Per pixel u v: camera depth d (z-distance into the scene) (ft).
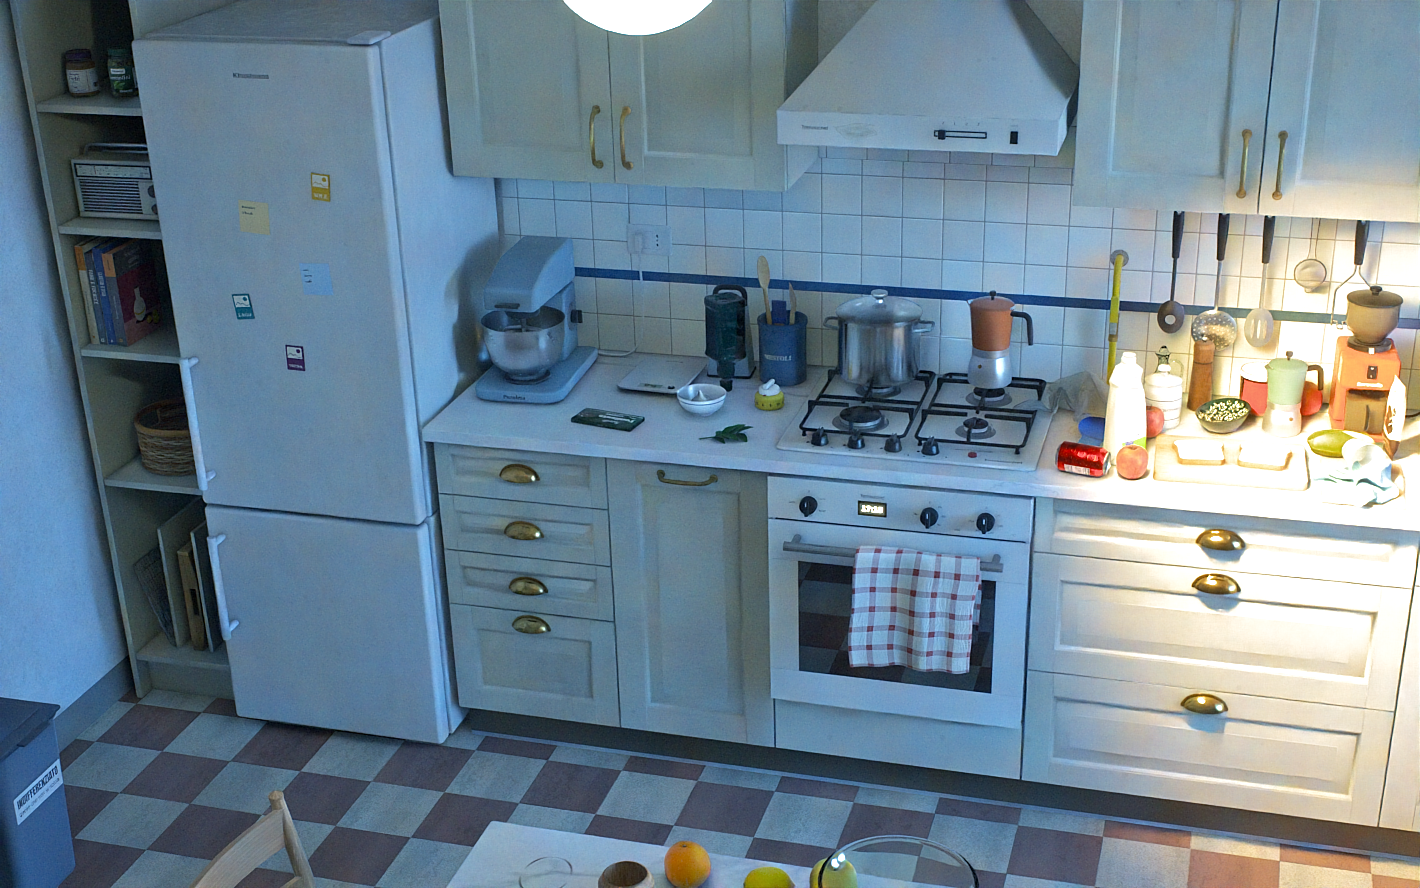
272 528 15.082
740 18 13.325
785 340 14.828
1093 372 14.767
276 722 16.202
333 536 14.942
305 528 14.988
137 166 14.655
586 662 15.053
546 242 15.149
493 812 14.834
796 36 13.626
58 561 15.571
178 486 15.562
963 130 12.666
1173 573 13.254
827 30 14.265
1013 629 13.647
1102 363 14.715
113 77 14.459
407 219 13.929
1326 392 14.305
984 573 13.524
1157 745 13.869
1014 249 14.533
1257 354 14.334
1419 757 13.305
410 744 15.802
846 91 12.938
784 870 9.869
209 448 14.927
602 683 15.067
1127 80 12.741
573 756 15.556
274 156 13.657
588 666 15.067
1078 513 13.297
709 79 13.565
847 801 14.840
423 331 14.390
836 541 13.760
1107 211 14.203
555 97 13.962
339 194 13.635
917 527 13.523
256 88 13.467
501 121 14.167
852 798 14.866
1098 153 12.986
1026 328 14.773
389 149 13.602
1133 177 12.988
